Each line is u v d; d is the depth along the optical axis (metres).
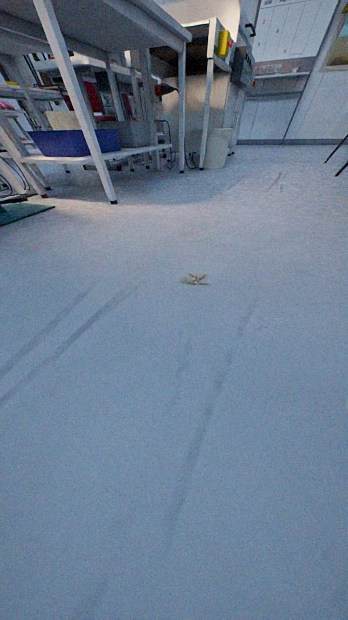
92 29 0.916
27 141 2.702
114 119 2.198
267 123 3.514
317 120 3.293
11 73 6.275
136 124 1.235
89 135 0.771
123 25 0.888
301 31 2.560
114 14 0.800
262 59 2.853
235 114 1.950
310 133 3.461
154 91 1.326
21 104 4.510
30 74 6.146
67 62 0.604
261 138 3.728
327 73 2.841
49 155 1.003
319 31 2.521
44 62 1.285
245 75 1.619
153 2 0.772
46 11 0.518
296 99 3.155
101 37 1.000
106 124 1.229
